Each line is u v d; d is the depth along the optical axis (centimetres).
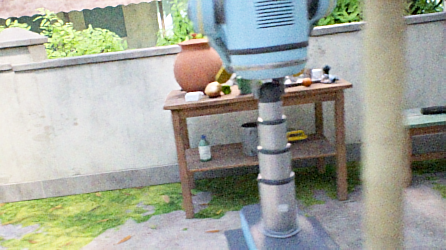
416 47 294.0
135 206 280.5
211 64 243.4
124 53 284.7
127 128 301.3
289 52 145.7
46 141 300.8
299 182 289.2
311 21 177.2
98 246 233.1
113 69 289.2
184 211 264.4
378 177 65.9
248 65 148.5
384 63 60.5
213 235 230.5
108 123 299.6
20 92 290.3
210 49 248.8
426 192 253.1
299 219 189.8
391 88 61.4
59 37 512.3
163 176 311.9
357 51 293.0
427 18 287.1
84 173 309.3
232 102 235.4
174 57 288.8
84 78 290.1
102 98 294.5
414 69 298.3
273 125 165.7
